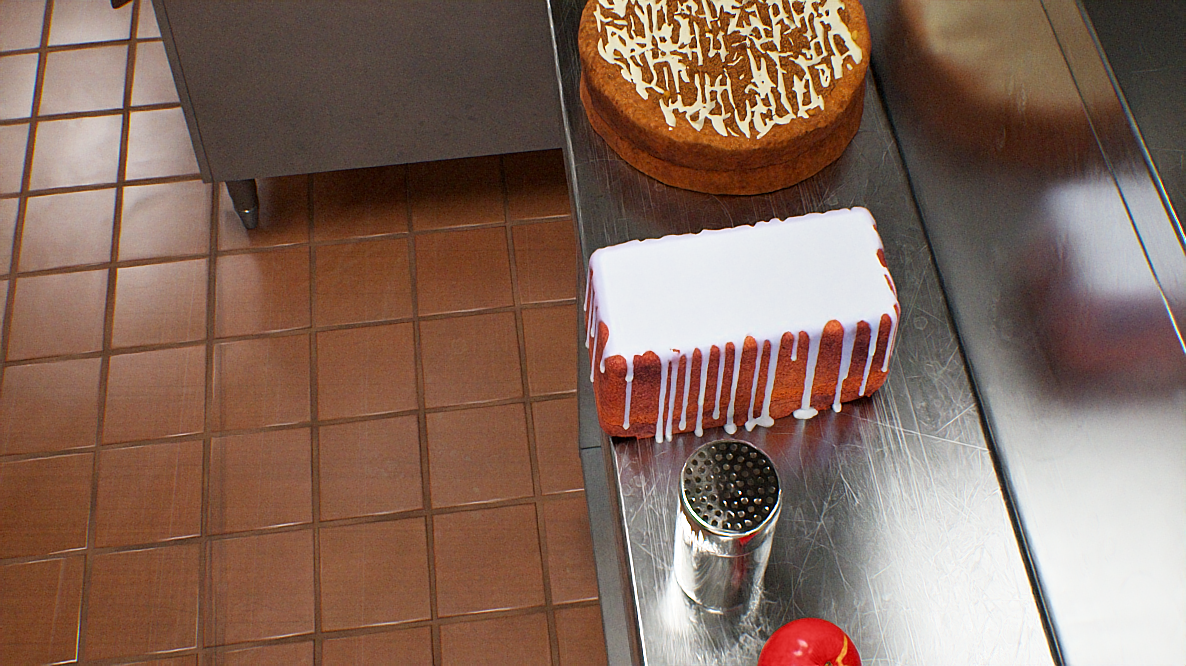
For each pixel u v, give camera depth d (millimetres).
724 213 1212
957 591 1023
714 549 951
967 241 1109
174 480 2127
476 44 2102
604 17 1262
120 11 2671
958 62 1091
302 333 2276
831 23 1258
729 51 1244
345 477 2132
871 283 1058
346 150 2227
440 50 2101
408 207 2419
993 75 1022
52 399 2203
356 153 2235
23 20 2658
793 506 1060
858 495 1065
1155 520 832
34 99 2549
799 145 1198
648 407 1062
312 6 2010
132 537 2075
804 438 1092
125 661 1973
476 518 2097
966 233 1110
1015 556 1039
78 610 2011
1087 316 901
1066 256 925
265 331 2275
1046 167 944
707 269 1064
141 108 2539
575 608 2021
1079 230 901
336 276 2338
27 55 2607
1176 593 814
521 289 2325
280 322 2285
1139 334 831
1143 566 853
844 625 1008
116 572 2045
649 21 1262
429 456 2153
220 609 2015
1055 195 933
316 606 2021
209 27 2012
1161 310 801
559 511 2106
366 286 2327
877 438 1092
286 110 2148
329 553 2064
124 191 2431
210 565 2052
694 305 1046
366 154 2239
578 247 1214
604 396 1054
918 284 1173
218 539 2076
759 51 1243
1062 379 950
